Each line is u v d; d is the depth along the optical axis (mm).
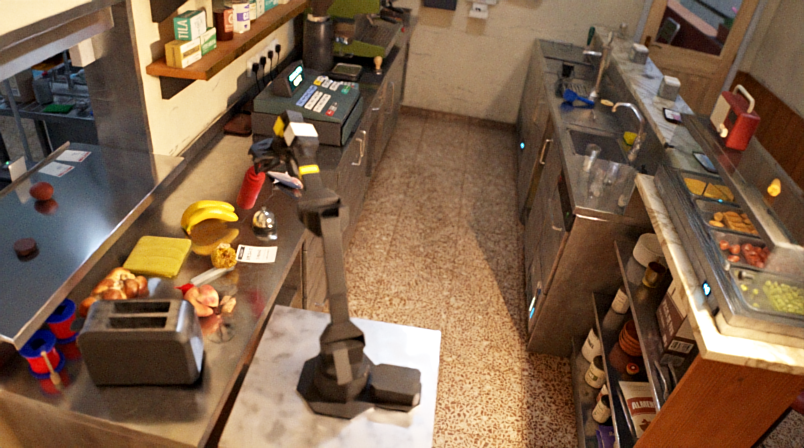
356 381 1219
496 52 4432
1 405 1261
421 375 1274
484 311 2937
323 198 1197
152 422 1199
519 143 4268
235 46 1923
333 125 2276
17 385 1228
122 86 1697
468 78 4620
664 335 1759
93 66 1666
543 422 2390
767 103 3760
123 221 1522
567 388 2557
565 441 2316
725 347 1303
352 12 3019
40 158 3818
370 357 1375
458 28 4364
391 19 3201
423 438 1200
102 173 1714
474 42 4414
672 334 1694
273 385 1277
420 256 3267
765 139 3736
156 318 1224
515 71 4503
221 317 1484
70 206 1554
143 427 1186
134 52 1623
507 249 3406
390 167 4096
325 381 1217
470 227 3560
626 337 2094
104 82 1697
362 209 3609
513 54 4415
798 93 3397
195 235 1762
